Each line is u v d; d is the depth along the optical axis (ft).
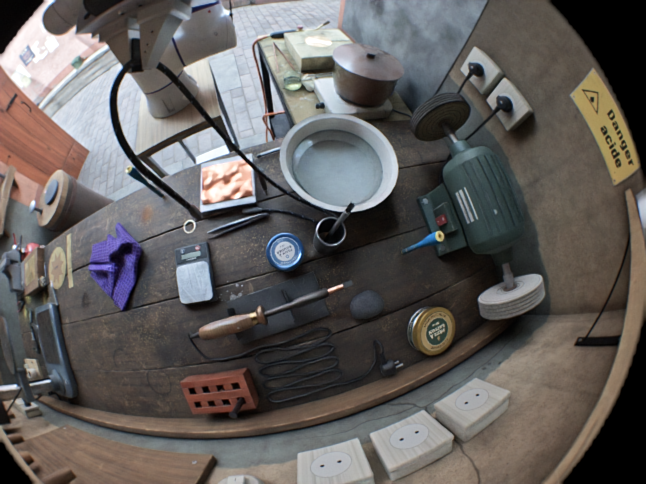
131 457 0.644
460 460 0.403
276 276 1.465
